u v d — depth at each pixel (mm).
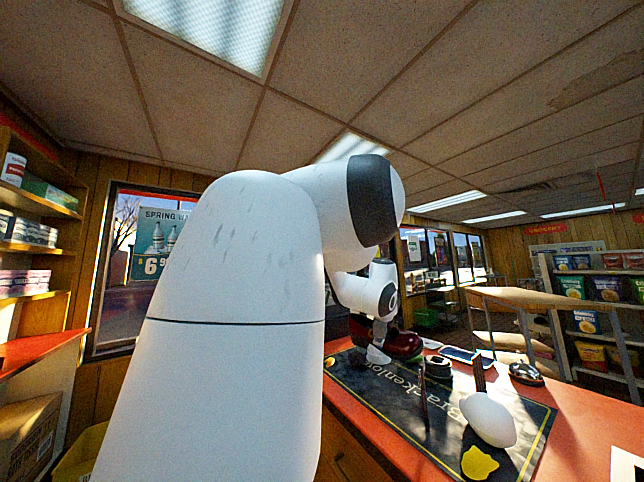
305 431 91
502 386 595
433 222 4638
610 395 1800
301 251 114
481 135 1584
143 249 1771
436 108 1288
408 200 3188
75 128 1358
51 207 1191
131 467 68
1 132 892
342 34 856
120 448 72
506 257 5985
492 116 1378
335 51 923
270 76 1030
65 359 1371
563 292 2190
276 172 2089
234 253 96
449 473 355
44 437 1167
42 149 1340
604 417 469
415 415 492
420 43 901
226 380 77
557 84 1140
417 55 950
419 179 2390
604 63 1025
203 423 72
